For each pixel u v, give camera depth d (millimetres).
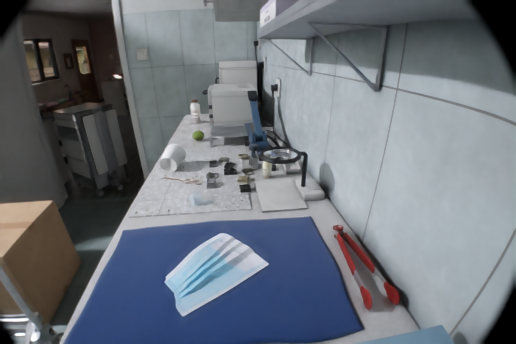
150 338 339
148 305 392
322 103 694
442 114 294
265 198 683
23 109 1787
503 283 210
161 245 525
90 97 7110
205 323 365
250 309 387
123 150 2456
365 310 378
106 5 5535
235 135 1096
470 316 252
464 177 268
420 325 342
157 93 1960
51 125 2515
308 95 805
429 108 315
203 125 1443
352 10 271
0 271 734
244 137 1217
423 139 332
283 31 539
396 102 384
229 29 1801
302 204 653
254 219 599
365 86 470
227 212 636
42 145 2025
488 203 236
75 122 2058
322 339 336
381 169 441
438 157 307
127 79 1873
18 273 1033
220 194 714
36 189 1936
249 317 374
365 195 501
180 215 628
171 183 782
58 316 1241
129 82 1885
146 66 1859
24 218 1220
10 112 1646
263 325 359
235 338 342
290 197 686
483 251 242
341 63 559
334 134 631
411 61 338
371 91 452
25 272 1084
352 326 351
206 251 491
